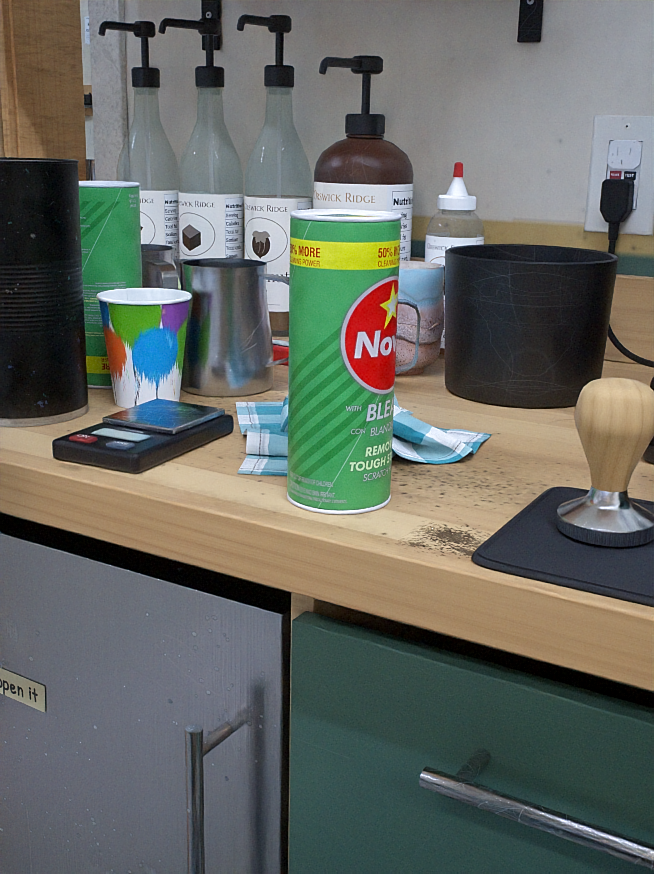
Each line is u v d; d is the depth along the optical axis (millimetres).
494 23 1104
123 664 775
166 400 820
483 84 1125
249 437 745
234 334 903
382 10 1164
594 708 562
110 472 708
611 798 569
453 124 1152
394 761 639
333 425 622
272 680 703
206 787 759
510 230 1147
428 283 979
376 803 654
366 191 1066
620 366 1079
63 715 824
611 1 1039
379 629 758
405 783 639
